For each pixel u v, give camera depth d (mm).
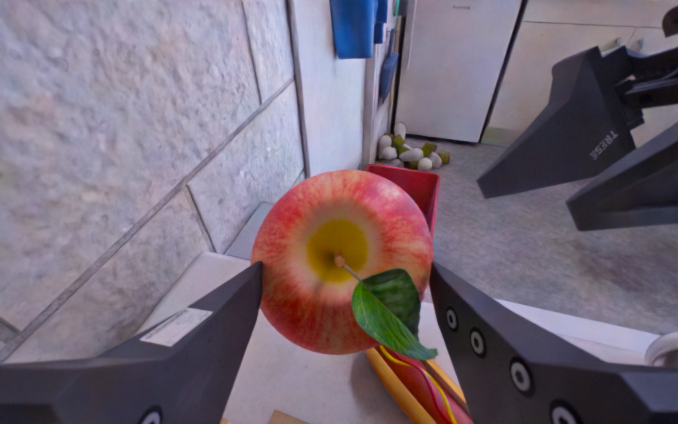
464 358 97
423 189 1615
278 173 699
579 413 56
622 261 1456
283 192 744
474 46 1764
